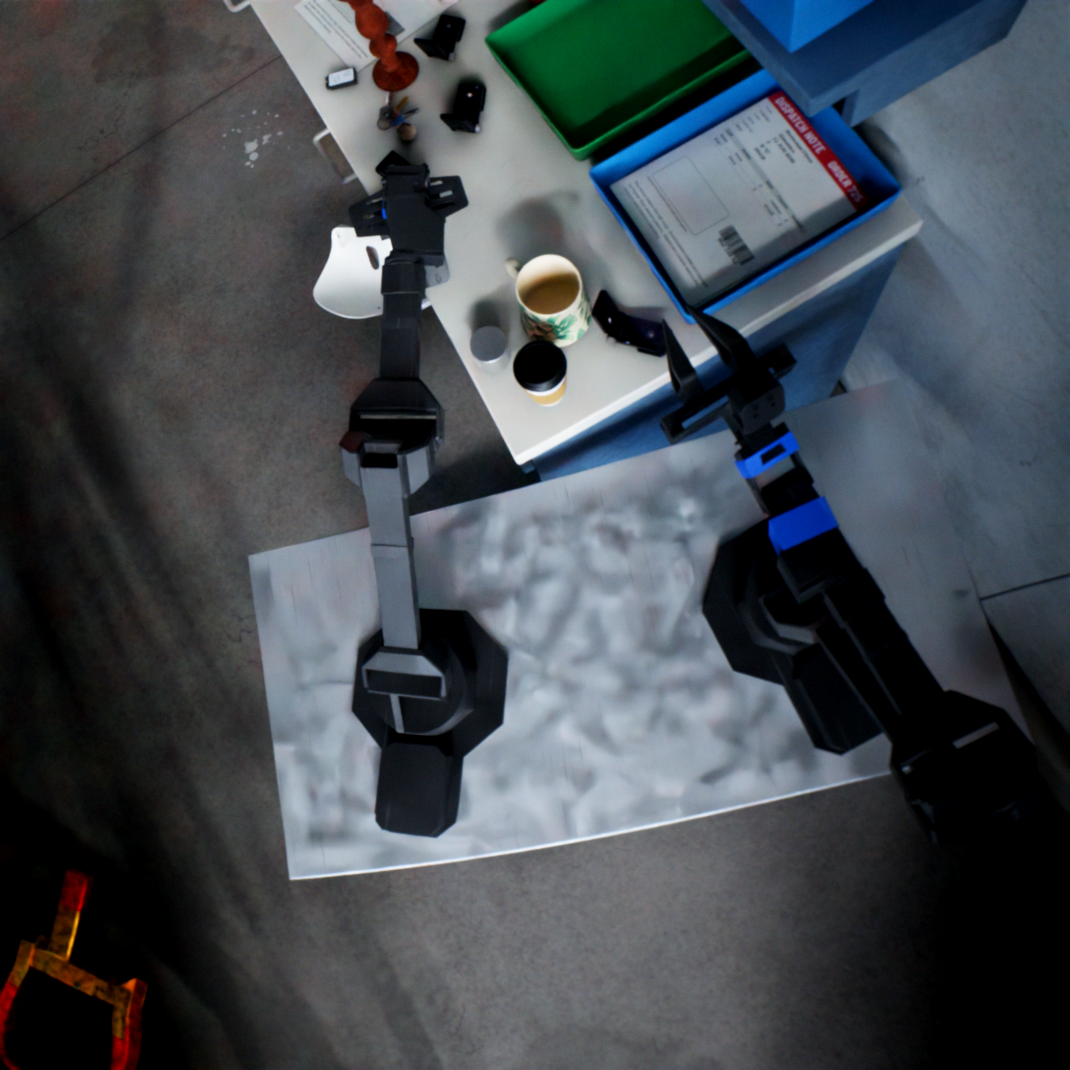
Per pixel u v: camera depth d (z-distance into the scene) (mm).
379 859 1128
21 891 2279
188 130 2801
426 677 1047
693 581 1049
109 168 2909
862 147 986
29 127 3156
